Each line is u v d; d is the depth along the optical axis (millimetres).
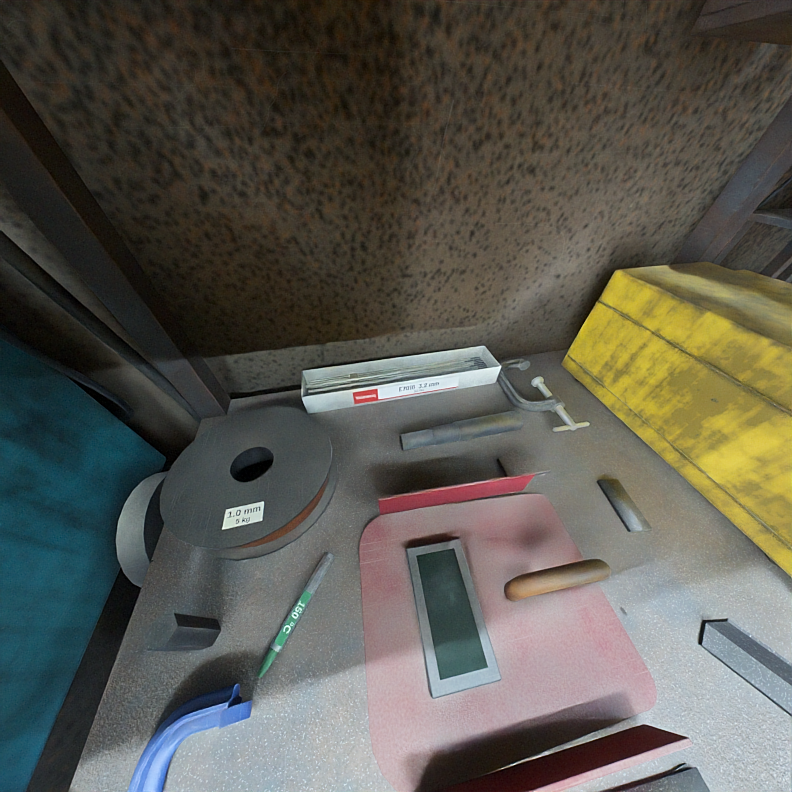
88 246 259
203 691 231
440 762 204
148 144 297
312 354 542
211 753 208
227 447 347
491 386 513
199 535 272
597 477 380
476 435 407
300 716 222
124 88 267
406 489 363
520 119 359
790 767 207
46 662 286
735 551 315
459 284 510
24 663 269
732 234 439
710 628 262
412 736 213
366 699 229
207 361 498
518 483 338
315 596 279
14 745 253
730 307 320
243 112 297
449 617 257
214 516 286
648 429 400
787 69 392
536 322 629
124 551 381
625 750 188
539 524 329
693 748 213
